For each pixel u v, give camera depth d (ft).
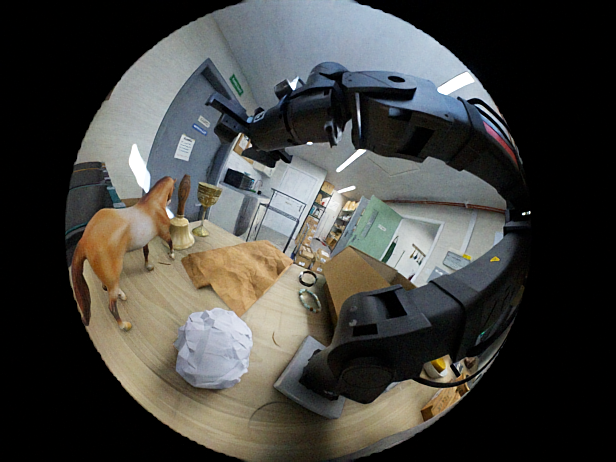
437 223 3.761
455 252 2.367
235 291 0.559
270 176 9.765
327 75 0.165
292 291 0.816
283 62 1.423
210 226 1.055
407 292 0.217
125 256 0.212
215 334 0.180
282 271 1.004
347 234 8.668
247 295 0.584
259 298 0.617
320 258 6.166
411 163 3.290
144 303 0.180
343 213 16.298
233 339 0.201
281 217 11.303
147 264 0.276
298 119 0.257
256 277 0.730
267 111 0.287
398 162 3.837
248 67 1.600
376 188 7.885
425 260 3.923
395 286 0.254
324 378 0.187
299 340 0.453
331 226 16.801
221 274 0.576
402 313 0.172
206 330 0.176
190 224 0.869
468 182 1.395
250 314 0.487
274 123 0.293
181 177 3.100
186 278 0.440
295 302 0.719
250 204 6.266
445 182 2.488
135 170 1.043
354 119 0.215
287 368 0.279
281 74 1.949
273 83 2.428
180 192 0.491
